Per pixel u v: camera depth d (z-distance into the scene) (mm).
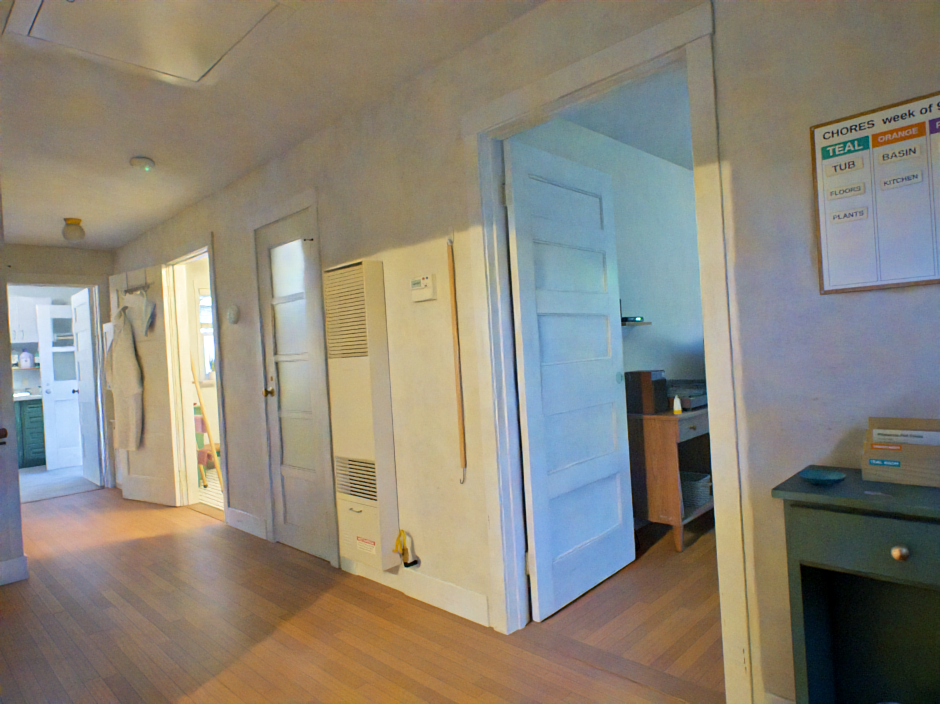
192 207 4483
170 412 4853
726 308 1700
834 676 1530
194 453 4985
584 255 2848
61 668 2319
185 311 4979
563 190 2736
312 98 2780
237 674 2192
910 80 1394
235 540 3858
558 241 2663
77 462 7334
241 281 3948
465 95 2417
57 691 2152
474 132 2364
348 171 3023
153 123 2951
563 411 2636
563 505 2618
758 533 1681
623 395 3046
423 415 2691
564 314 2677
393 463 2843
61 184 3808
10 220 4602
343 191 3062
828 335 1536
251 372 3903
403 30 2243
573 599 2620
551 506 2550
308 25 2170
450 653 2248
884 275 1435
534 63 2164
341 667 2196
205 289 6608
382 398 2814
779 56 1589
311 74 2545
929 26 1365
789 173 1584
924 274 1380
